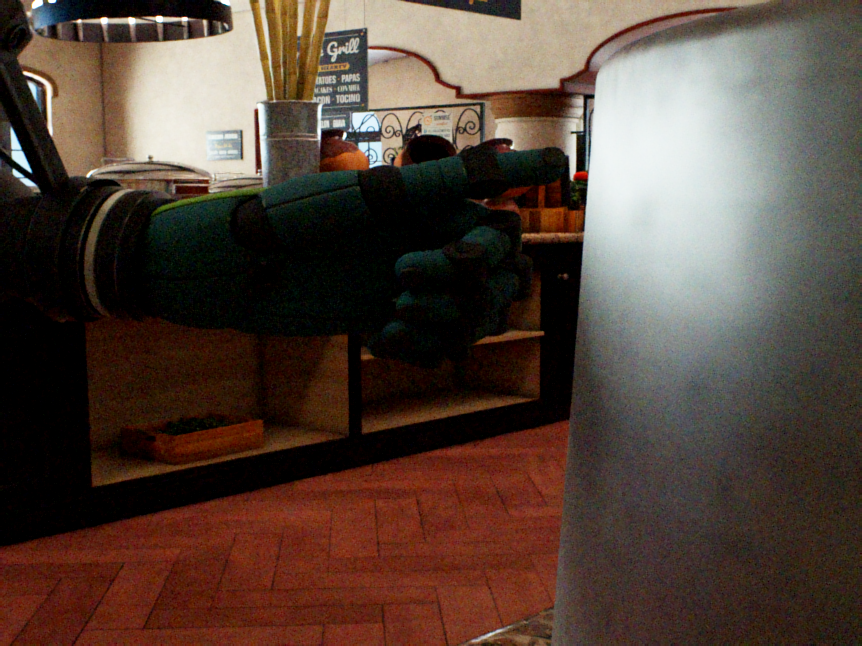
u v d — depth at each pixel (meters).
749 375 0.171
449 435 4.622
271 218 0.444
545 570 3.090
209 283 0.457
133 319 0.469
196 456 3.882
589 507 0.221
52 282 0.452
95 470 3.760
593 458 0.220
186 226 0.448
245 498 3.831
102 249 0.447
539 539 3.369
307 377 4.396
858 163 0.154
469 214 0.446
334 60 9.401
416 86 16.628
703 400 0.180
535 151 0.446
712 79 0.179
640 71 0.202
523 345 5.110
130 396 4.143
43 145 0.454
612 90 0.218
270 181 3.938
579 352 0.239
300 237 0.447
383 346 0.448
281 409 4.503
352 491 3.920
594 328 0.224
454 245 0.427
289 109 3.879
